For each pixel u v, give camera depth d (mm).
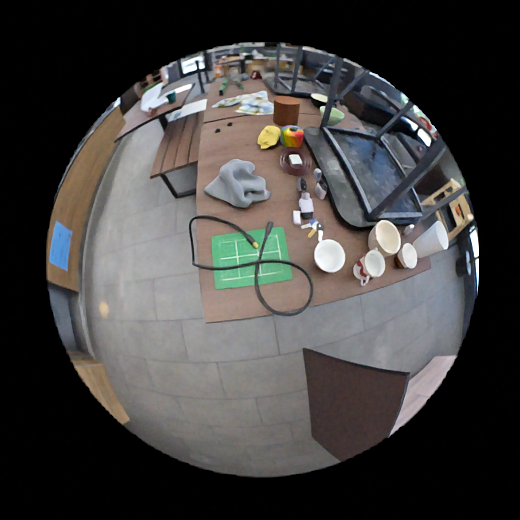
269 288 437
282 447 833
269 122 596
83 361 719
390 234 429
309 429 896
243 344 1104
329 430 639
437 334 1027
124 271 1221
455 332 974
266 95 672
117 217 1354
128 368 1006
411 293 1160
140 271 1221
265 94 673
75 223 1054
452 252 1253
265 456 787
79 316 1082
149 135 1688
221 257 454
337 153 505
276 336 1117
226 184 471
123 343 1066
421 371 871
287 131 487
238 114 621
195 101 1184
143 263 1237
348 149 522
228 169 431
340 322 1131
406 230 426
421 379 740
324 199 497
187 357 1072
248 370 1058
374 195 472
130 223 1329
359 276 436
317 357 881
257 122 596
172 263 1236
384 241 455
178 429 860
